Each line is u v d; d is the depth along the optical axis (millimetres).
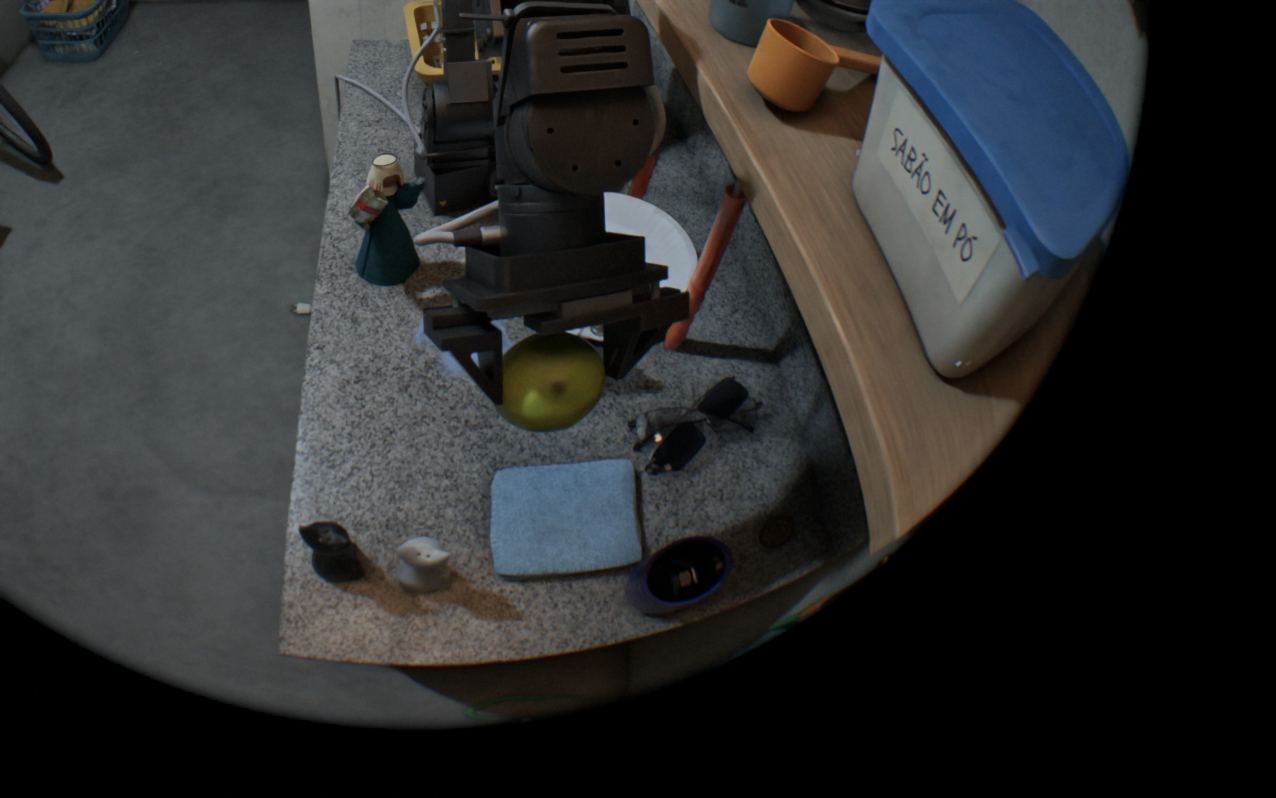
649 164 861
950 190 157
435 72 936
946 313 143
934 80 166
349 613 333
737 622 361
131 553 864
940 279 153
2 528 777
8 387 1222
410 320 653
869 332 172
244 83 2587
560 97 272
